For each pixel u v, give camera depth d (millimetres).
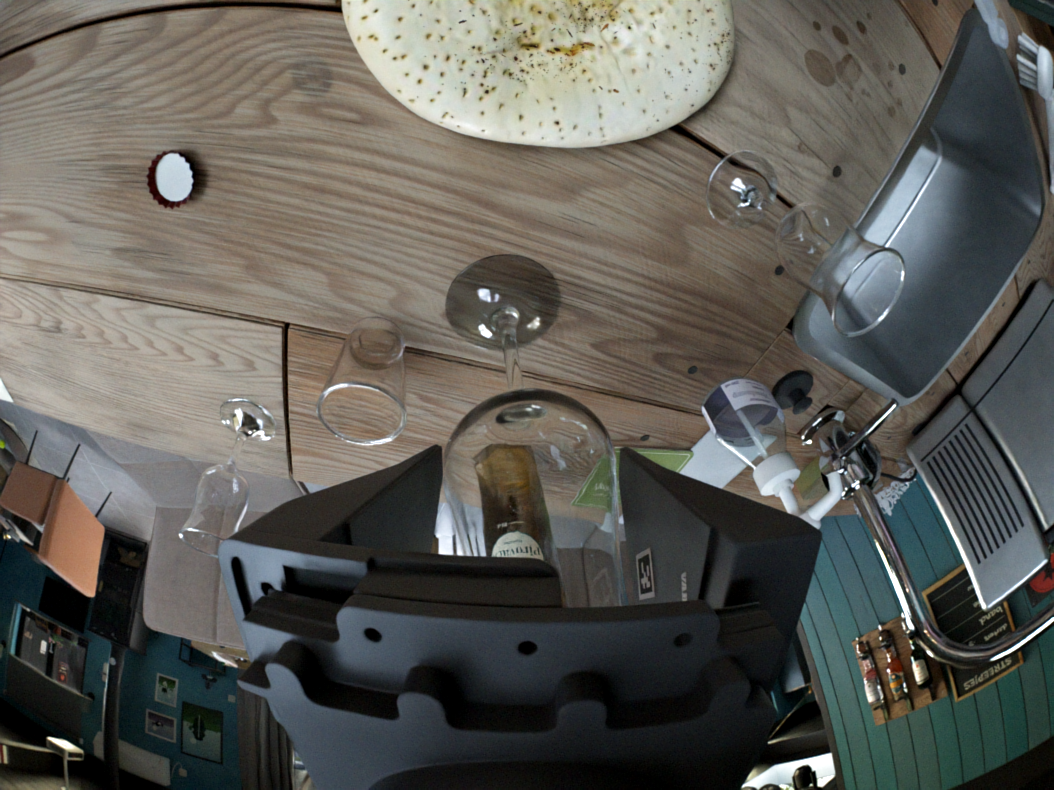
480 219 193
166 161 131
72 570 1224
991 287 263
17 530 1511
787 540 62
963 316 307
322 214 177
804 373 297
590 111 142
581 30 122
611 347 265
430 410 287
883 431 425
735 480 431
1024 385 256
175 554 690
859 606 1353
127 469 635
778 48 129
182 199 148
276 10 100
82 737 1226
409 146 161
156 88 104
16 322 152
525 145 168
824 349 285
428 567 59
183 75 106
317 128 146
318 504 78
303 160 156
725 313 254
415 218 188
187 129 126
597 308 241
